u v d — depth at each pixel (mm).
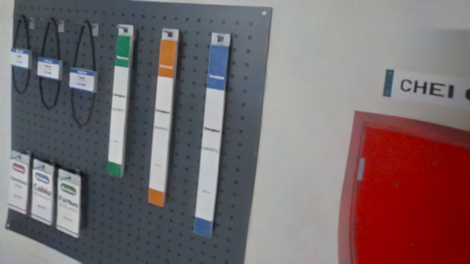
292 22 743
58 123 1020
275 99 765
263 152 781
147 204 891
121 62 846
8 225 1142
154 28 862
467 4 612
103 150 948
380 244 582
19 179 1042
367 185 582
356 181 594
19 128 1103
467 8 613
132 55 895
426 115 638
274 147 769
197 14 809
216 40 742
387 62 663
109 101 932
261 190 785
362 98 686
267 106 773
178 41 792
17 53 1015
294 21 741
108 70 930
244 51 762
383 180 572
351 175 633
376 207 579
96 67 948
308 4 727
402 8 648
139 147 895
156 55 863
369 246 588
